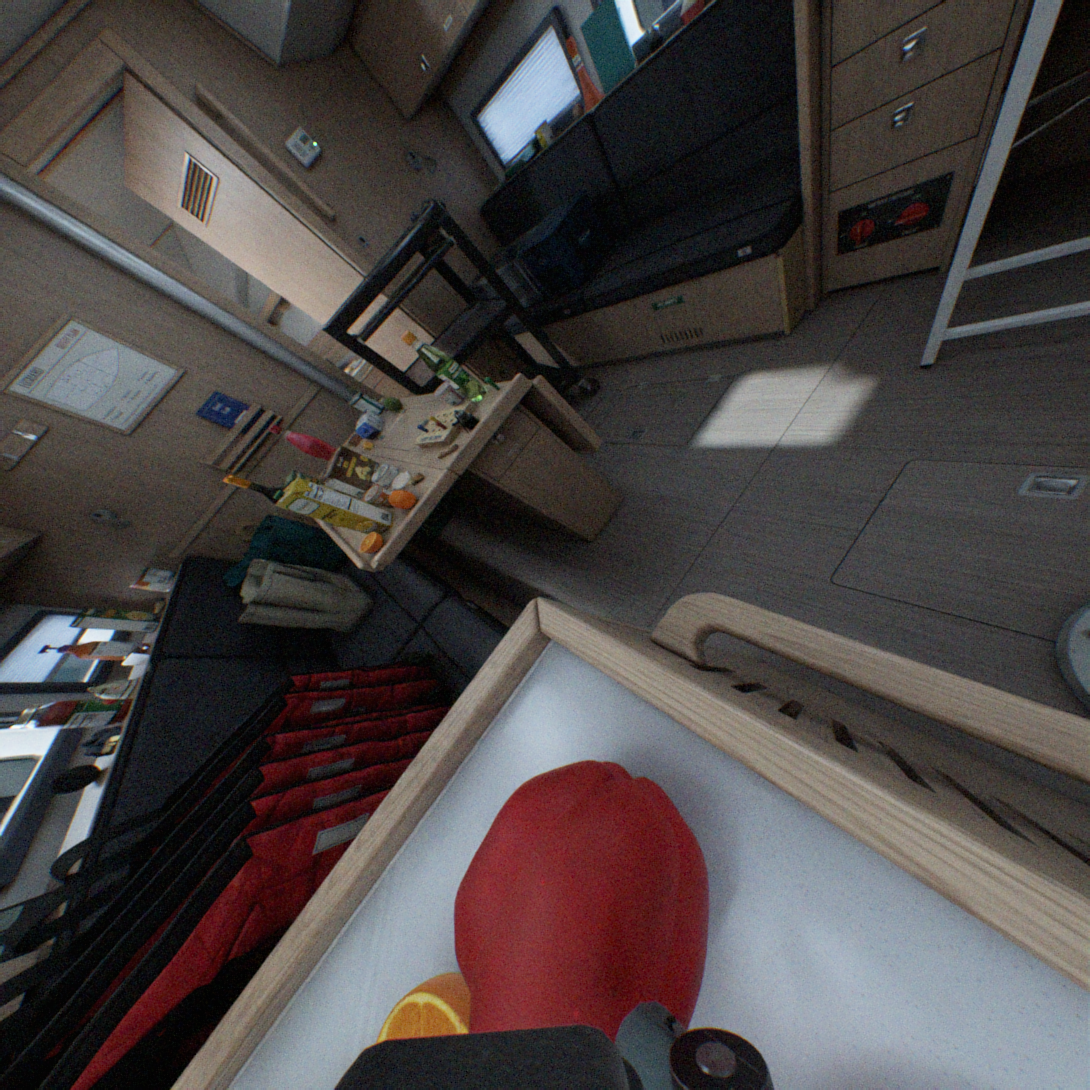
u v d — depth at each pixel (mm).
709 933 116
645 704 162
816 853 112
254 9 1132
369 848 188
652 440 1471
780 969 105
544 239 1433
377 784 434
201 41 1172
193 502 1631
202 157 1319
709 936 116
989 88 758
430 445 963
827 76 829
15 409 1234
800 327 1317
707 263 1183
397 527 841
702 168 1290
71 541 1442
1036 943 76
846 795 101
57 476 1352
